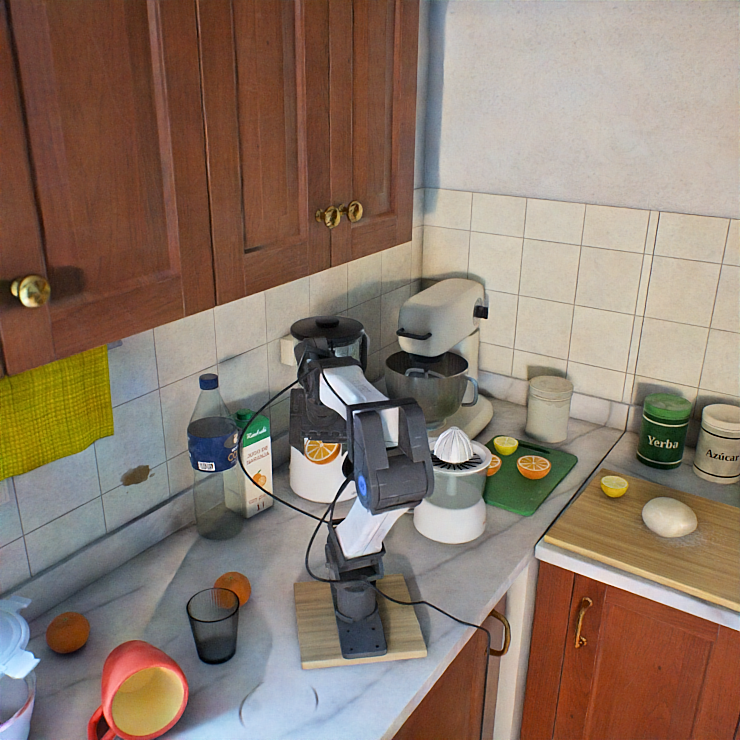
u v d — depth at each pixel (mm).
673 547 1423
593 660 1507
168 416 1417
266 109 999
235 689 1109
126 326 880
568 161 1808
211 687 1112
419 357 1770
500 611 1513
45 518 1234
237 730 1041
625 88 1688
